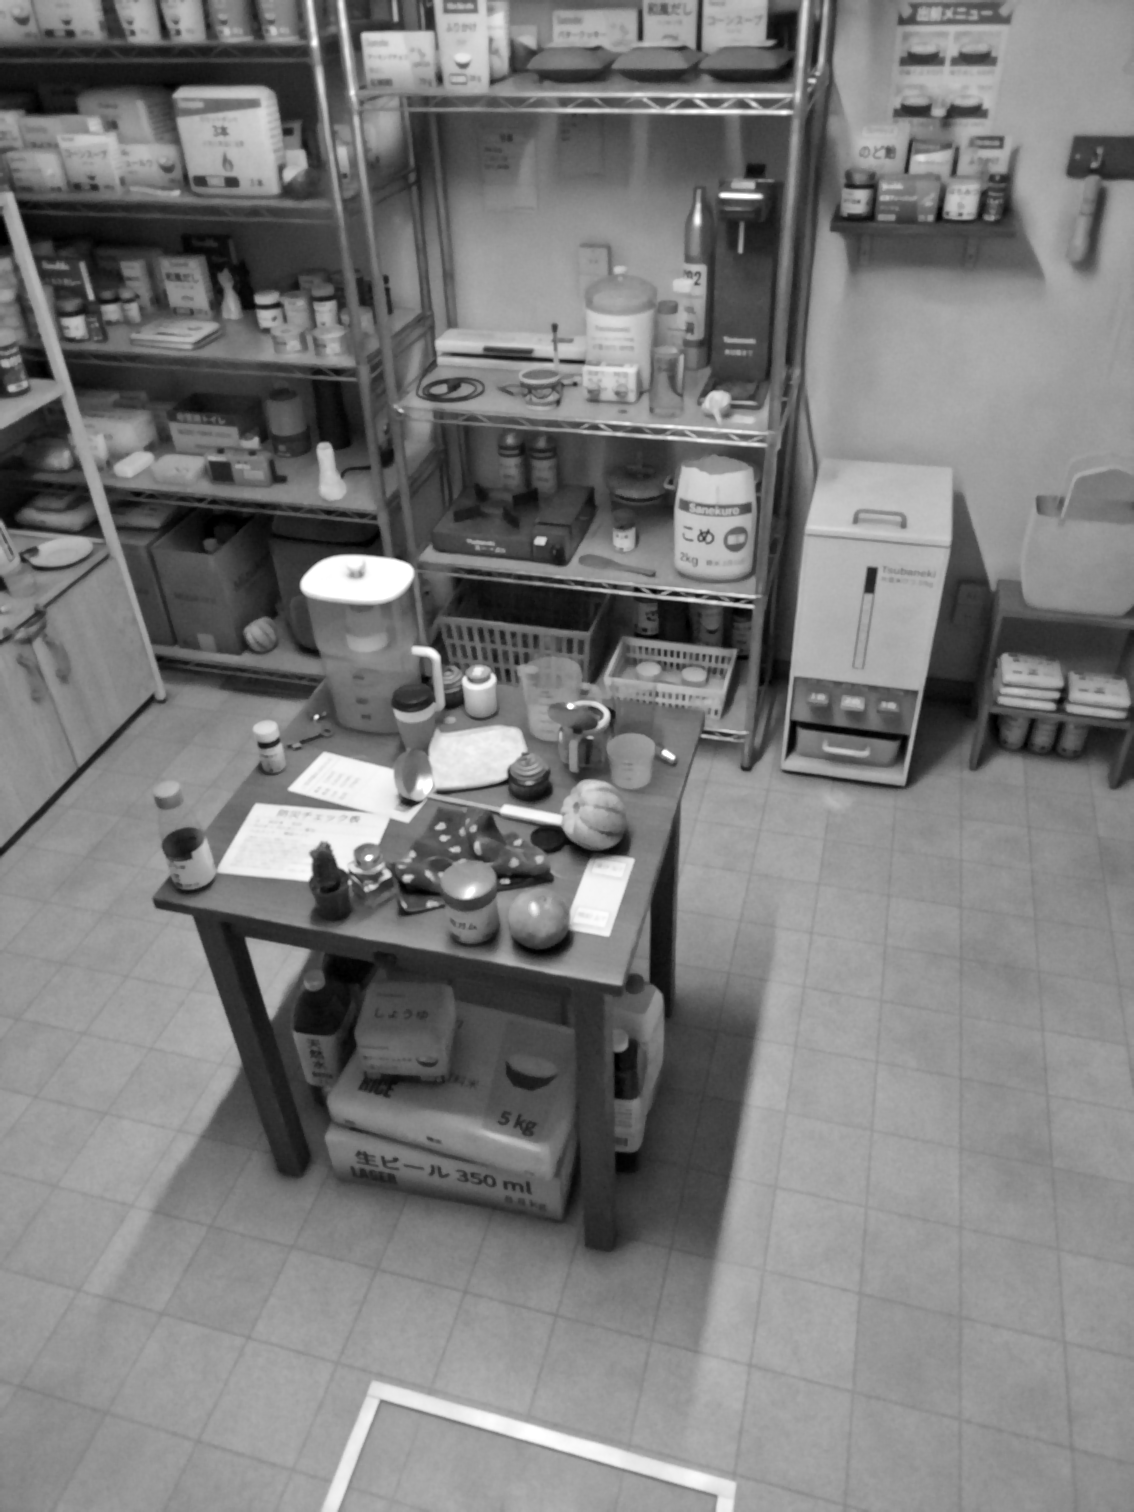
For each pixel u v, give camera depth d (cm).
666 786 168.8
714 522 246.8
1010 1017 219.7
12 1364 173.0
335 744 179.6
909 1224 186.6
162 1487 158.9
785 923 241.3
